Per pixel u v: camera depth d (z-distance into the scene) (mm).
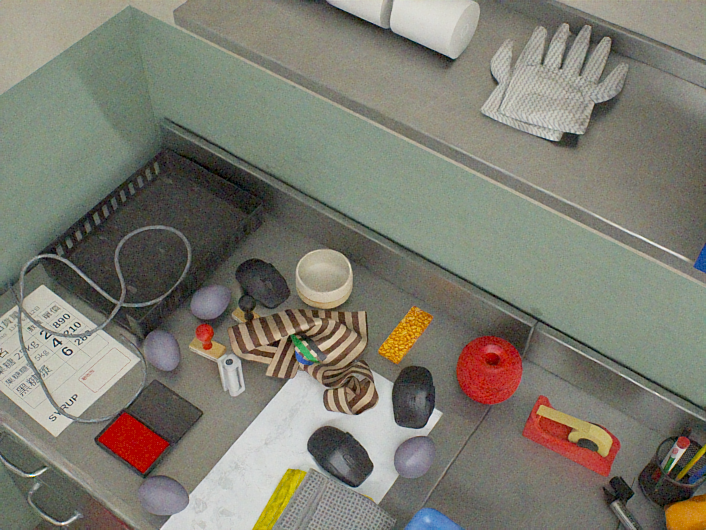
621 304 1357
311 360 1515
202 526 1361
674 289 1269
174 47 1614
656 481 1410
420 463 1378
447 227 1488
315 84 1014
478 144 949
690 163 936
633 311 1352
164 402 1491
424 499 1396
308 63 1027
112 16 1585
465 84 1009
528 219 1354
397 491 1403
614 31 1031
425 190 1457
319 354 1521
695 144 954
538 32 1034
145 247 1697
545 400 1446
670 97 1000
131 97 1737
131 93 1731
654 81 1017
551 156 939
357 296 1638
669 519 1332
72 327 1583
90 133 1685
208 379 1524
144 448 1427
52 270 1656
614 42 1041
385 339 1581
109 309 1606
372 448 1447
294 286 1650
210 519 1368
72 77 1573
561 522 1376
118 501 1385
